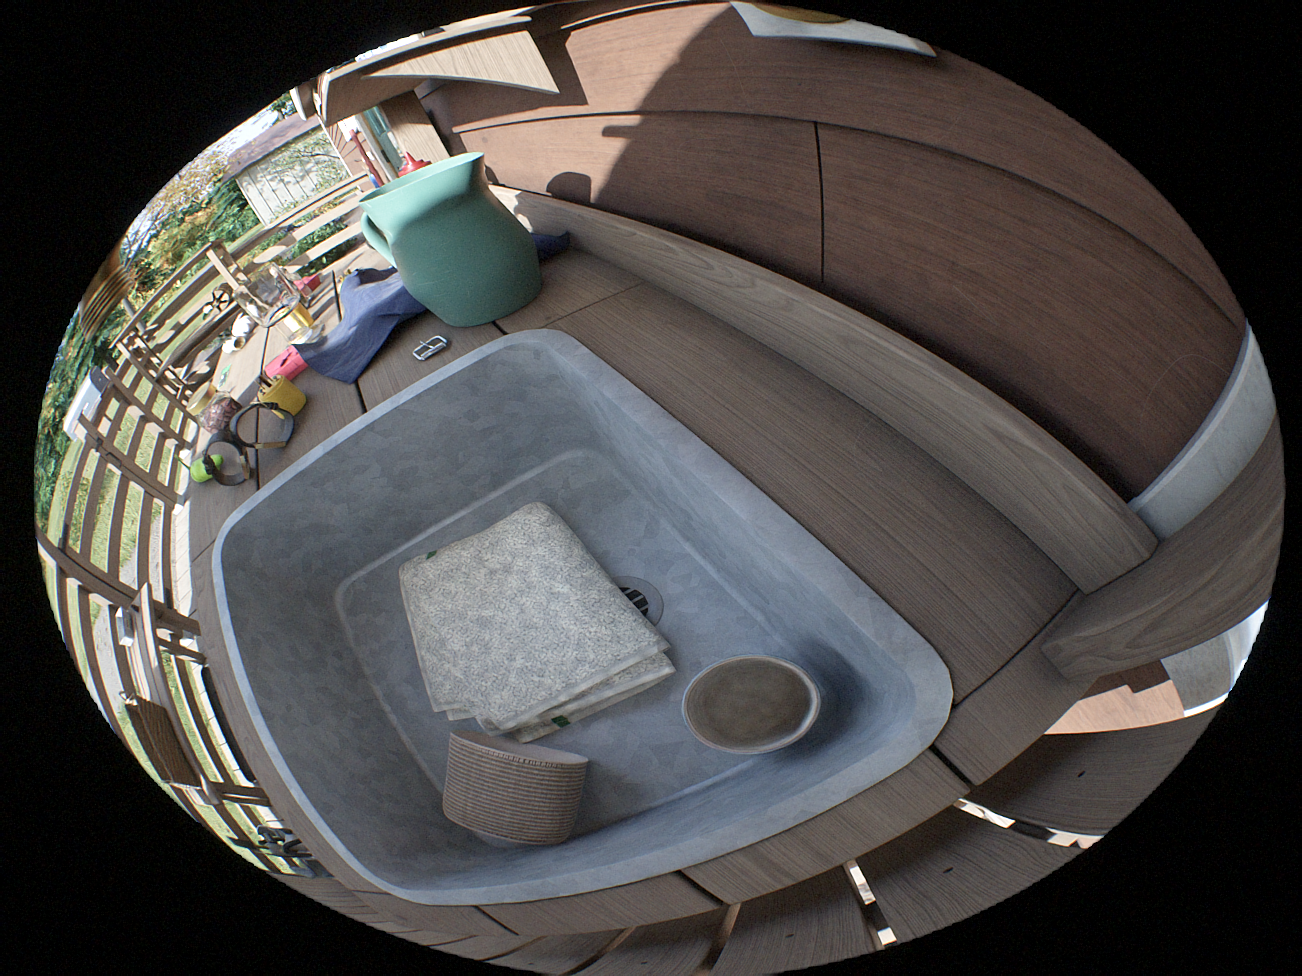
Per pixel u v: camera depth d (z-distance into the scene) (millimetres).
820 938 98
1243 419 69
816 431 293
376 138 1124
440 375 388
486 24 96
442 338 418
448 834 278
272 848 299
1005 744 167
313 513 404
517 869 200
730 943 130
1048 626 198
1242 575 51
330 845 170
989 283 189
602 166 379
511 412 449
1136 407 151
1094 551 178
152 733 478
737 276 294
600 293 415
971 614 215
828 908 152
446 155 574
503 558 431
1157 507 149
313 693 322
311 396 432
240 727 236
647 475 400
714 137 245
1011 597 213
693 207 339
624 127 297
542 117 343
